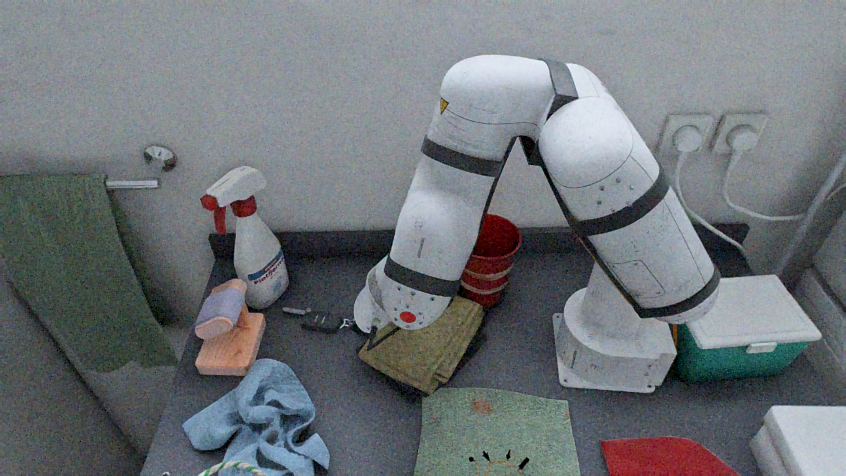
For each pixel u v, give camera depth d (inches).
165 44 28.80
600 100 18.82
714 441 28.37
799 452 24.47
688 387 30.66
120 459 54.90
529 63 19.89
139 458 58.64
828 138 33.13
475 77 19.30
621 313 27.77
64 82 30.16
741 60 29.74
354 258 38.40
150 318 38.90
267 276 33.86
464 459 27.80
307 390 30.89
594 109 18.36
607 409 29.77
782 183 35.38
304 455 26.81
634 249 19.07
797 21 28.34
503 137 20.34
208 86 30.42
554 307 34.95
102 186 31.01
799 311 29.51
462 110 19.54
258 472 25.95
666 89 30.85
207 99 30.95
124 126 32.04
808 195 36.07
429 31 28.49
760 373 30.64
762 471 27.04
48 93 30.59
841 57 29.68
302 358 32.45
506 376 31.35
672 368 31.57
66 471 46.45
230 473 26.54
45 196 31.25
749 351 28.36
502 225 33.86
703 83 30.63
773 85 30.75
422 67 29.82
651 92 30.96
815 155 33.95
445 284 22.17
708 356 28.84
